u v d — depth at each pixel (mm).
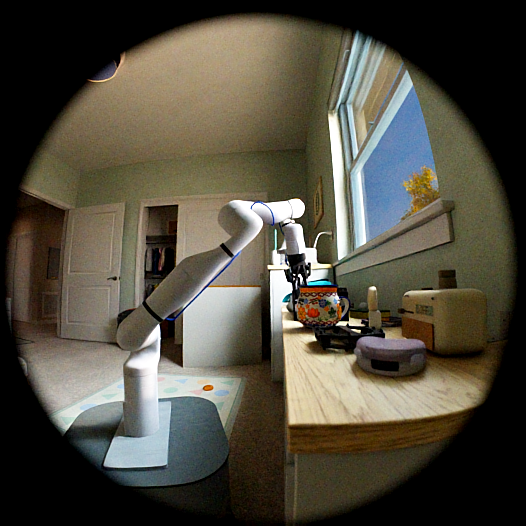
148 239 3918
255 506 621
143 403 563
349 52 1069
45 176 2747
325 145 1761
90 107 2104
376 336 312
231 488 706
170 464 467
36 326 3902
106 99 2045
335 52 1216
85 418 615
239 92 2146
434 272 529
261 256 3084
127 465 429
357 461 135
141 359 600
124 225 3250
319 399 171
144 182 3291
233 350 2177
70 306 3081
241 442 991
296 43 1601
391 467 132
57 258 4736
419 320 301
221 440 575
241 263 3100
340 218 1509
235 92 2144
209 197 3163
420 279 591
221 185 3177
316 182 2273
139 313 568
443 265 494
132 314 572
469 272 411
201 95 2161
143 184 3289
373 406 154
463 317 245
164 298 568
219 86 2060
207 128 2680
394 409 146
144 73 1811
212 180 3196
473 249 398
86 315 3043
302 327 544
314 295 493
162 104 2238
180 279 569
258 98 2231
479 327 239
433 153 499
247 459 871
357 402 162
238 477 764
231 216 583
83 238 3166
